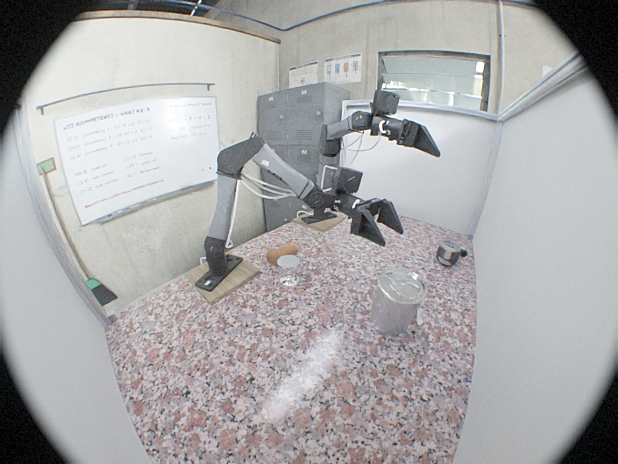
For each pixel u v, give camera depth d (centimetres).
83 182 92.4
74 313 25.4
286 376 36.8
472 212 88.6
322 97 142.0
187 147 156.8
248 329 47.0
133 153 119.4
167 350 38.5
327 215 105.5
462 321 46.9
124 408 22.9
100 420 13.8
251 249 80.2
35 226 18.5
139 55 84.6
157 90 112.8
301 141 174.5
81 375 16.7
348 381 35.8
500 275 40.8
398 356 40.2
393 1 92.6
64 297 23.6
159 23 79.2
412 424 26.5
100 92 72.5
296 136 175.4
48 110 48.5
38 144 51.9
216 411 28.6
